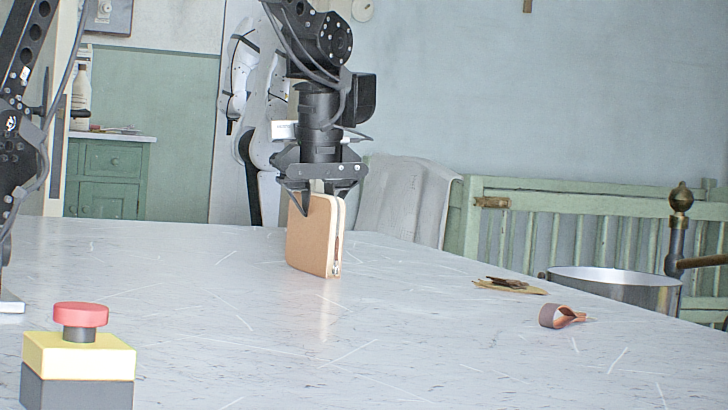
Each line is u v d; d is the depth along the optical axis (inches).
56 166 123.73
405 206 165.41
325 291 75.56
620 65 190.79
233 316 65.28
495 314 72.64
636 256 192.81
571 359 61.66
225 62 272.21
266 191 229.92
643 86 192.51
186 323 62.38
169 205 270.25
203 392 49.26
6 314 60.40
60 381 42.88
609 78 190.27
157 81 267.33
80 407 43.16
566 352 63.29
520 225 186.77
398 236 165.83
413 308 72.34
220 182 273.82
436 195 160.24
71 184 250.94
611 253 192.69
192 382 50.69
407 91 178.84
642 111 192.77
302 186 81.85
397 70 178.07
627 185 190.81
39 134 62.91
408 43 178.35
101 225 96.56
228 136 277.05
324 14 79.01
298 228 83.08
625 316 75.63
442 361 58.80
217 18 270.86
